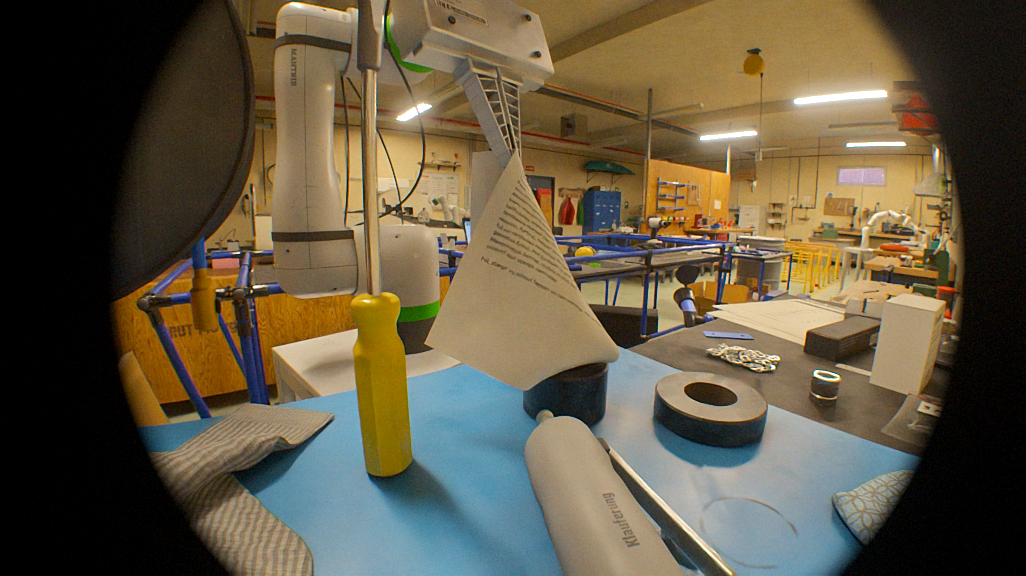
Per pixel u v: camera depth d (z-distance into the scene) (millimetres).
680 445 245
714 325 618
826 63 4492
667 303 4897
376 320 193
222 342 1960
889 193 7895
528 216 274
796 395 369
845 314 608
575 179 11097
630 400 308
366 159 188
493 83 294
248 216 6249
